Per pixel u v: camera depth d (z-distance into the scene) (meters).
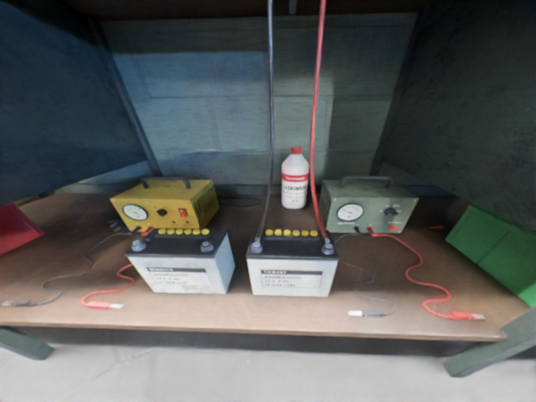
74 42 0.451
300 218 0.589
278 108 0.621
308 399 0.336
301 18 0.493
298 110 0.623
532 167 0.256
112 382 0.360
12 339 0.346
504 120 0.289
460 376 0.355
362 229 0.496
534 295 0.309
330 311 0.308
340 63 0.545
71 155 0.448
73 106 0.451
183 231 0.323
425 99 0.454
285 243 0.298
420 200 0.706
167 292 0.344
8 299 0.333
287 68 0.556
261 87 0.588
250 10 0.459
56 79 0.417
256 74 0.568
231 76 0.573
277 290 0.325
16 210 0.466
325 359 0.391
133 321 0.296
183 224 0.495
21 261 0.422
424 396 0.338
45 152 0.400
